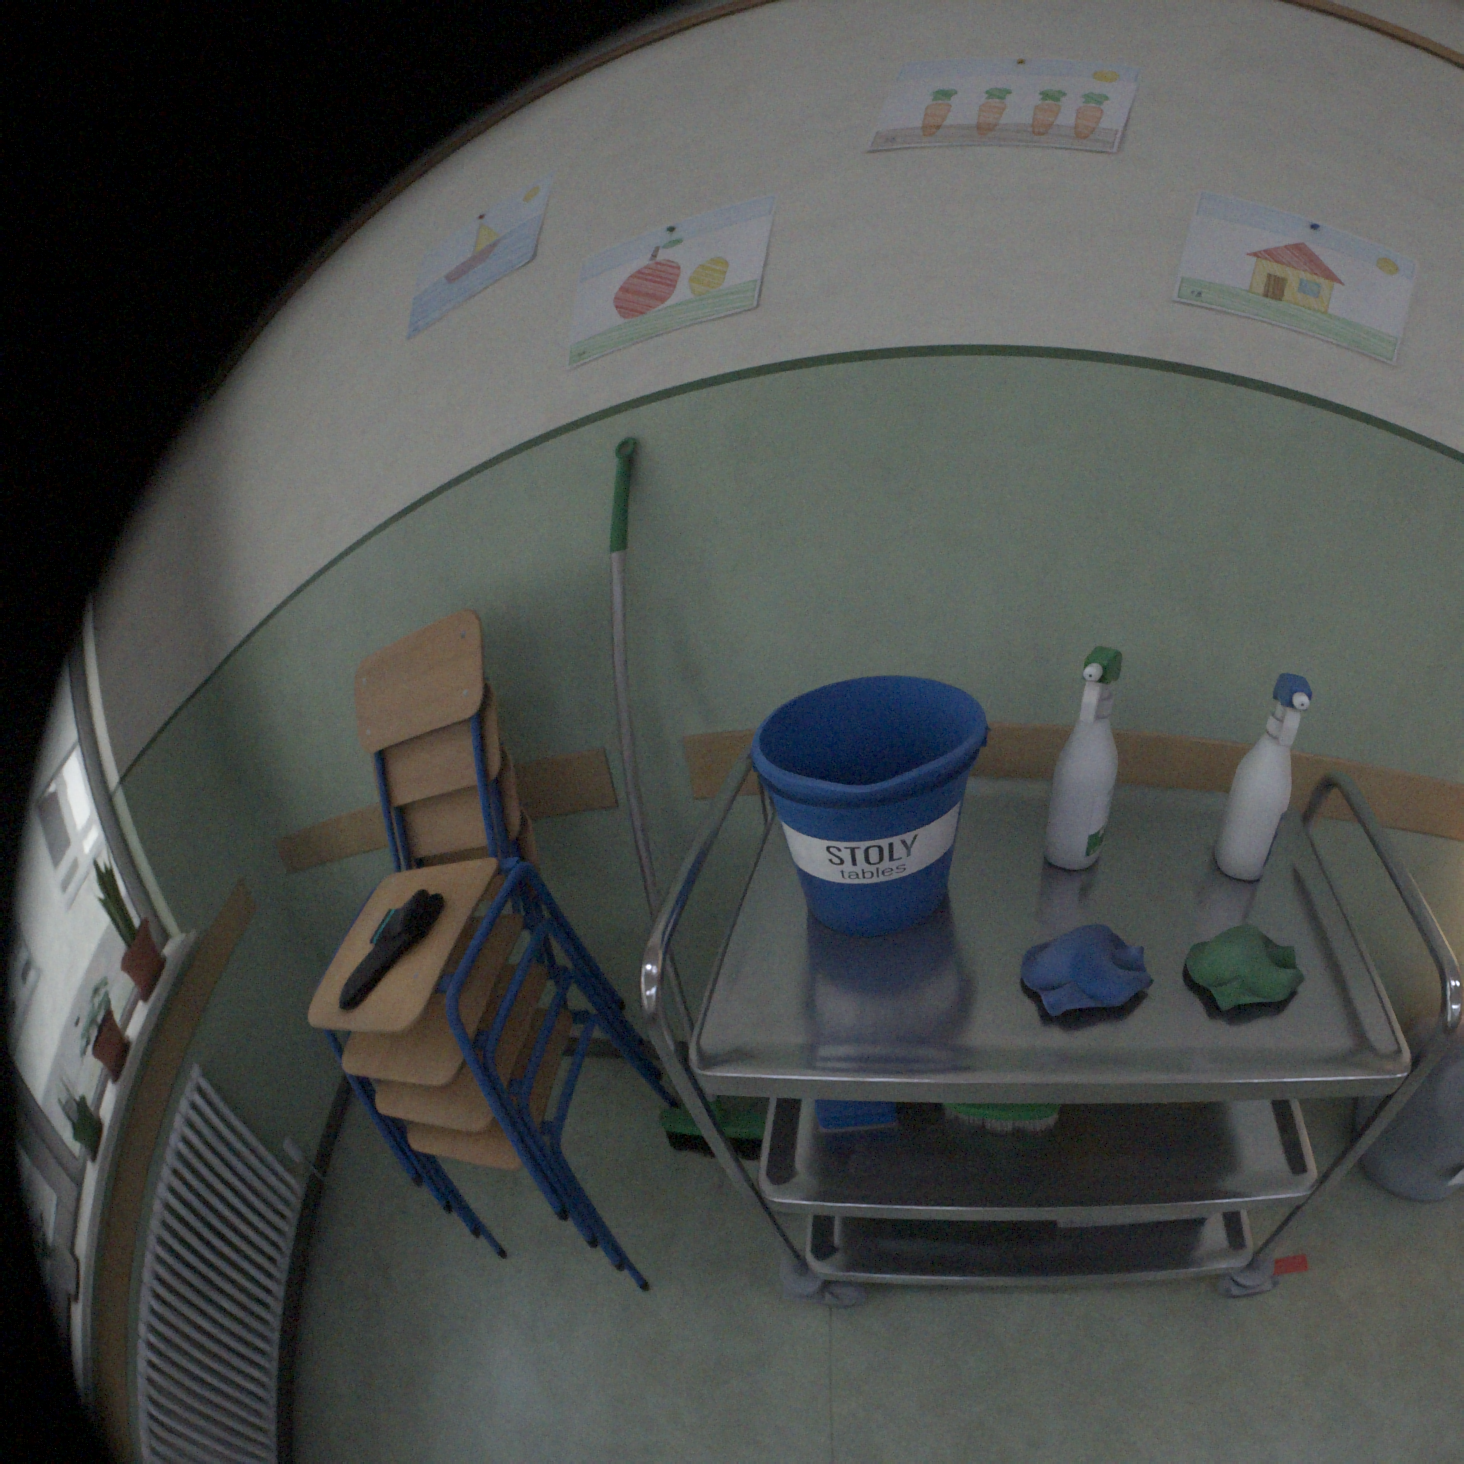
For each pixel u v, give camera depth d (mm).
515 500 454
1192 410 604
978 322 475
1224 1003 718
